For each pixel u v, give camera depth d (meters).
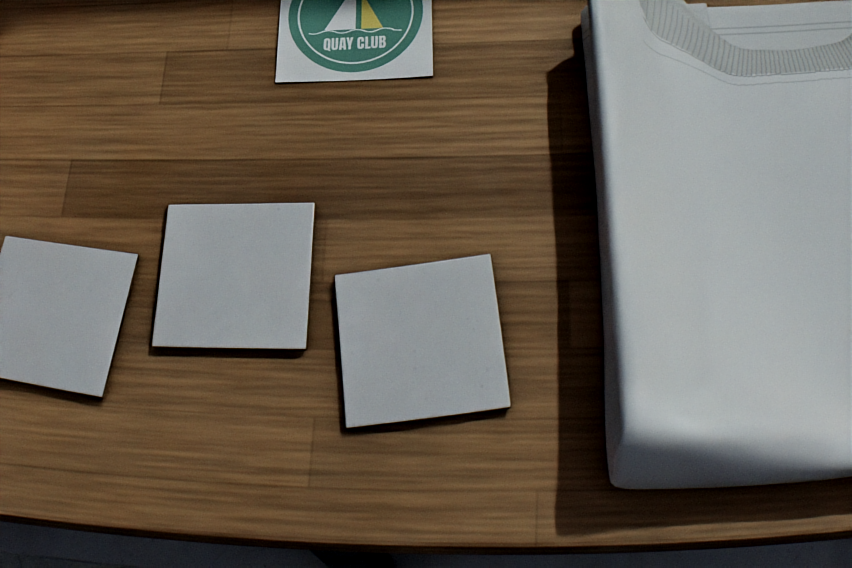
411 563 1.135
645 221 0.605
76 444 0.651
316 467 0.611
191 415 0.646
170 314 0.678
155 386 0.661
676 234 0.609
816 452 0.514
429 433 0.607
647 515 0.549
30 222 0.743
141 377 0.666
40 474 0.645
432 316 0.638
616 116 0.636
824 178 0.616
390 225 0.682
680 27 0.693
